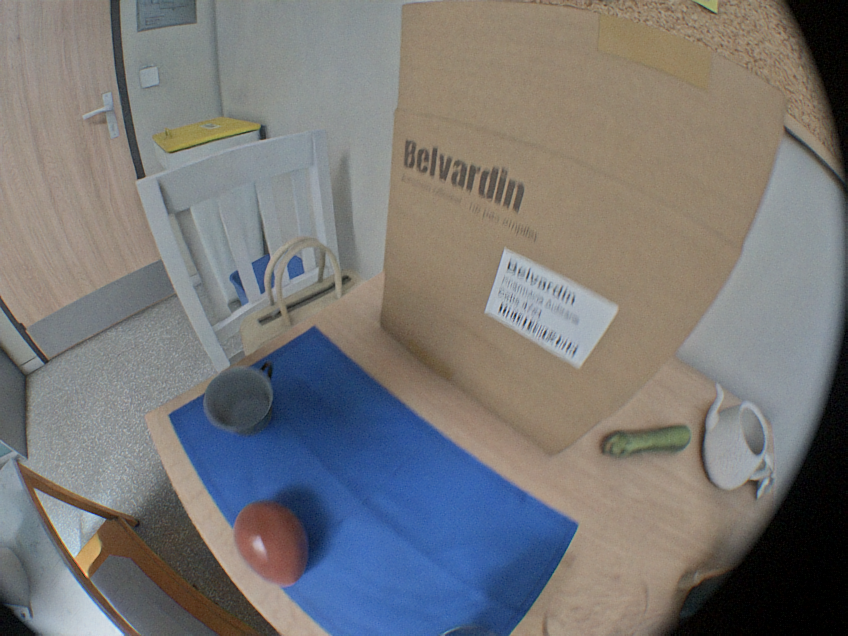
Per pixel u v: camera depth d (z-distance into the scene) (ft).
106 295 3.771
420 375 1.085
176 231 4.387
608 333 0.513
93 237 3.335
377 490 0.716
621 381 0.497
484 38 0.509
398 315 1.156
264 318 1.666
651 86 0.292
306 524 0.618
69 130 2.514
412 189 0.862
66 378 2.967
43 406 2.432
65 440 2.179
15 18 1.150
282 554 0.437
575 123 0.446
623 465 0.611
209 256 3.526
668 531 0.291
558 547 0.453
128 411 2.852
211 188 1.659
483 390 0.917
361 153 2.318
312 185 2.238
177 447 0.773
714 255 0.273
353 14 1.754
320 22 2.000
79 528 1.320
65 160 2.627
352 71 2.015
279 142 1.864
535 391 0.736
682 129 0.272
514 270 0.685
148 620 0.575
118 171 3.303
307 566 0.504
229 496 0.663
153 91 3.182
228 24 3.023
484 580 0.430
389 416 0.941
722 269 0.260
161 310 4.462
